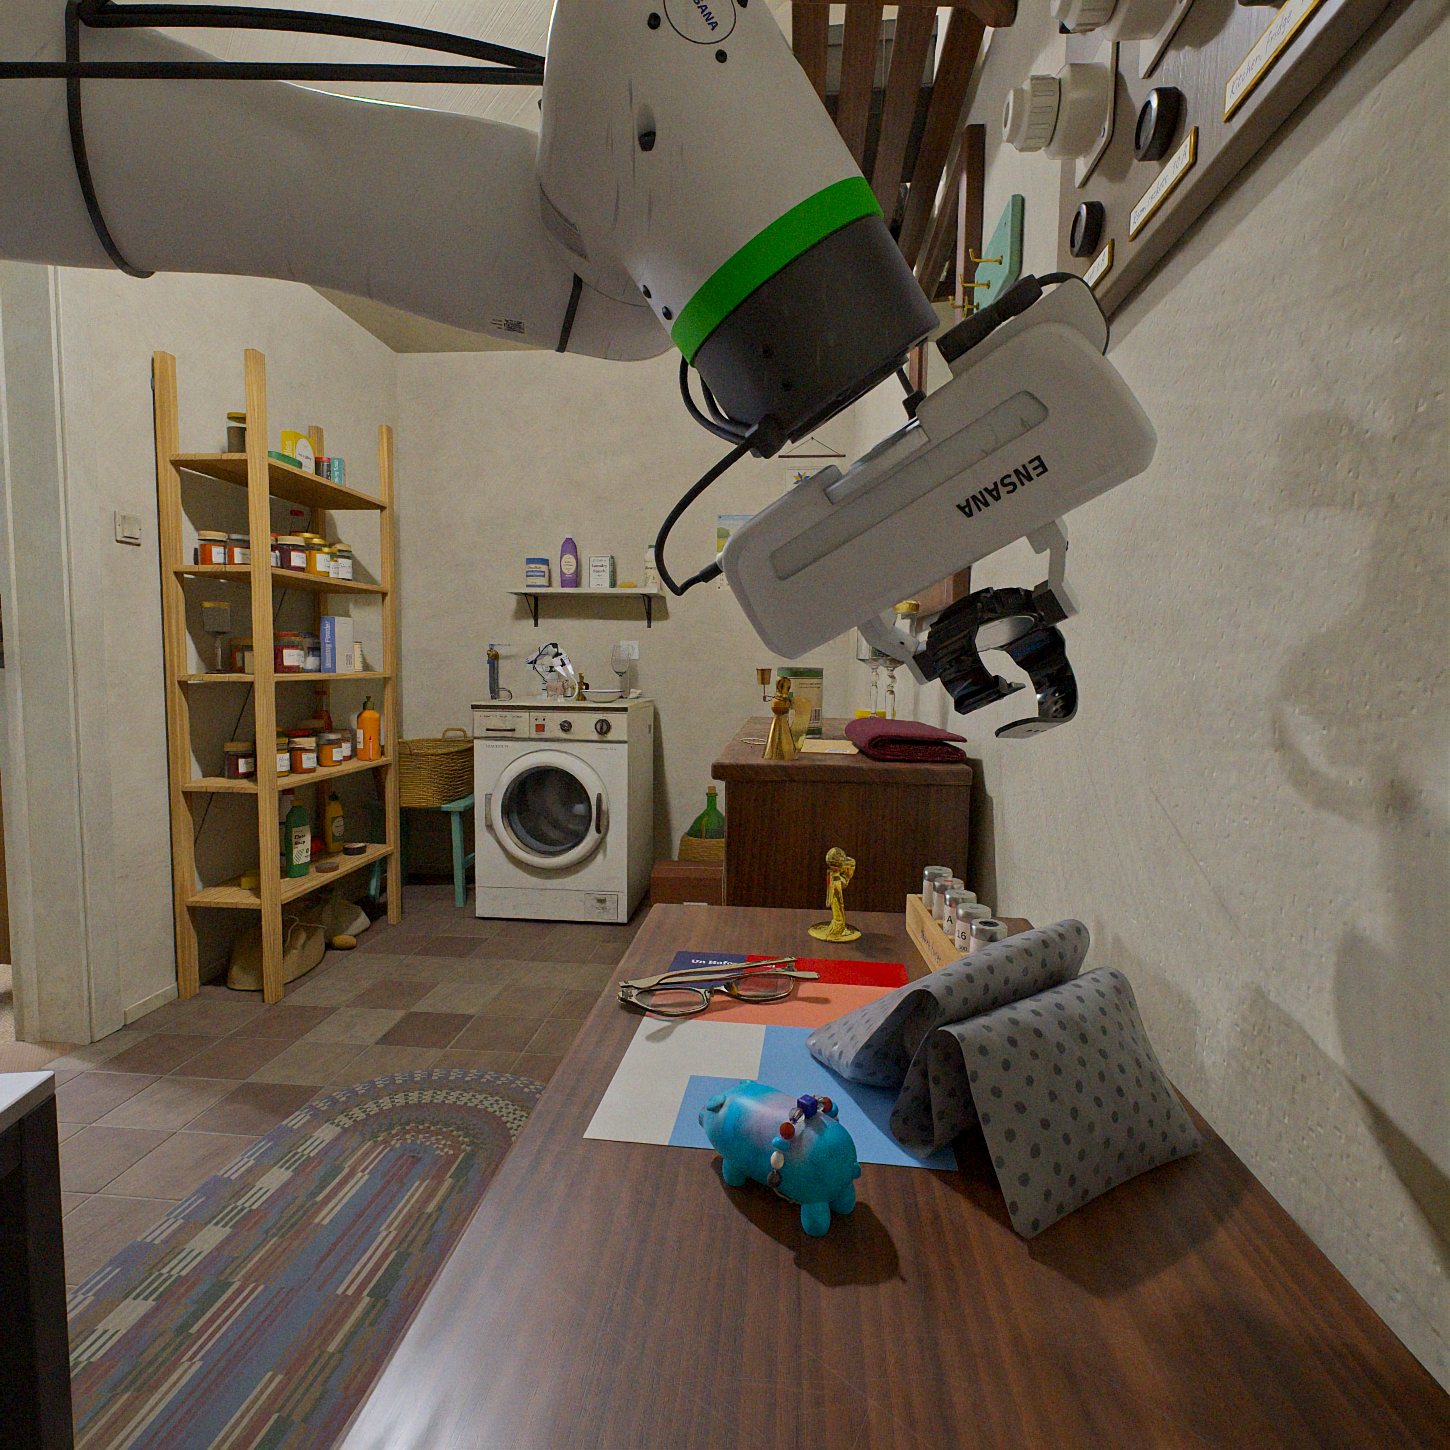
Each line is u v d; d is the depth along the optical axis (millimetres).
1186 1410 235
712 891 2994
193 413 2387
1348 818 322
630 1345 255
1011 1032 335
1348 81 330
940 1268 289
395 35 359
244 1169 1568
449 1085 1884
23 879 2031
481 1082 1897
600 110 304
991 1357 252
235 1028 2168
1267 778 378
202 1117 1750
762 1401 236
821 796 941
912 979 552
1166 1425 230
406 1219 1435
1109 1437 226
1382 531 306
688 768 3593
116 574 2129
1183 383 468
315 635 2767
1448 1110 270
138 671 2206
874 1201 324
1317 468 345
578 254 380
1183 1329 264
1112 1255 296
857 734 1031
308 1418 1058
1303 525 354
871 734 963
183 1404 1074
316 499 2770
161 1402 1077
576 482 3544
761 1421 230
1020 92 543
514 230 401
